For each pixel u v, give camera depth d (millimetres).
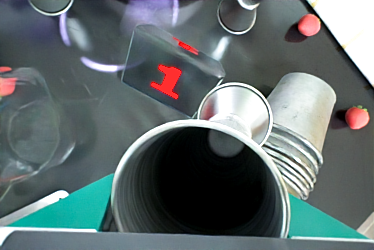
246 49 372
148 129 350
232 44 370
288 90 319
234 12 343
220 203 124
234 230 107
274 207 91
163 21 358
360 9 378
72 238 56
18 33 333
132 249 55
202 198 126
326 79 387
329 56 389
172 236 58
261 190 109
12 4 334
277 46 379
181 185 124
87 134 340
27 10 336
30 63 334
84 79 342
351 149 388
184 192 123
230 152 157
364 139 392
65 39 341
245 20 350
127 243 56
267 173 99
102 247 55
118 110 346
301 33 384
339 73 390
